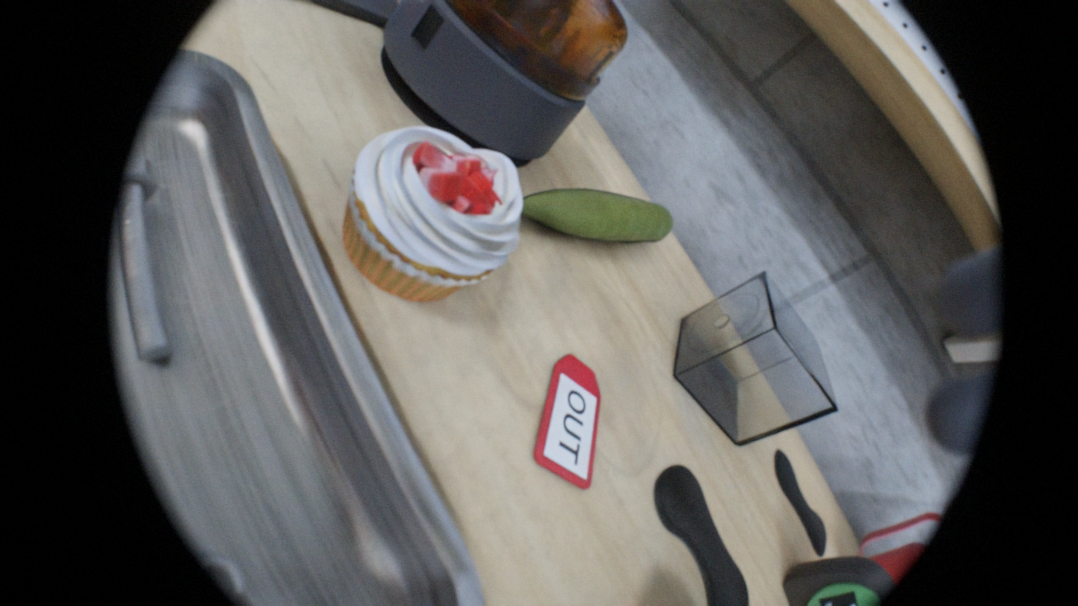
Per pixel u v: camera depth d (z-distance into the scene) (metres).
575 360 0.201
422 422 0.132
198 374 0.091
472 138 0.225
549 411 0.170
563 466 0.160
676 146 0.419
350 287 0.140
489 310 0.182
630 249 0.332
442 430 0.136
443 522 0.096
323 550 0.091
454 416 0.142
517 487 0.144
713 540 0.195
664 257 0.378
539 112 0.222
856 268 0.339
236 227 0.115
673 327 0.309
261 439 0.095
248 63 0.156
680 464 0.218
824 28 0.289
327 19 0.212
